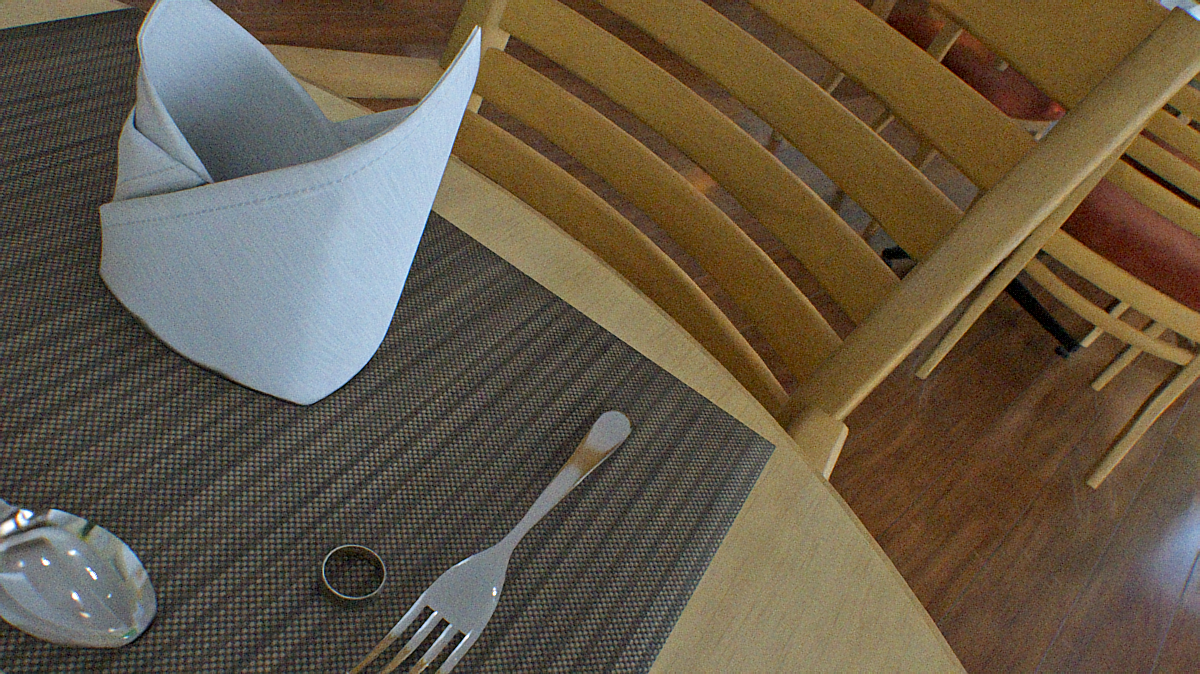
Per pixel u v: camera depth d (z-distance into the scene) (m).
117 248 0.352
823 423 0.603
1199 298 1.791
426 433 0.386
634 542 0.386
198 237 0.325
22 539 0.283
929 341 2.179
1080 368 2.390
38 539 0.285
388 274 0.347
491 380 0.425
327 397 0.380
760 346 1.881
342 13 2.255
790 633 0.384
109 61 0.493
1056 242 1.851
